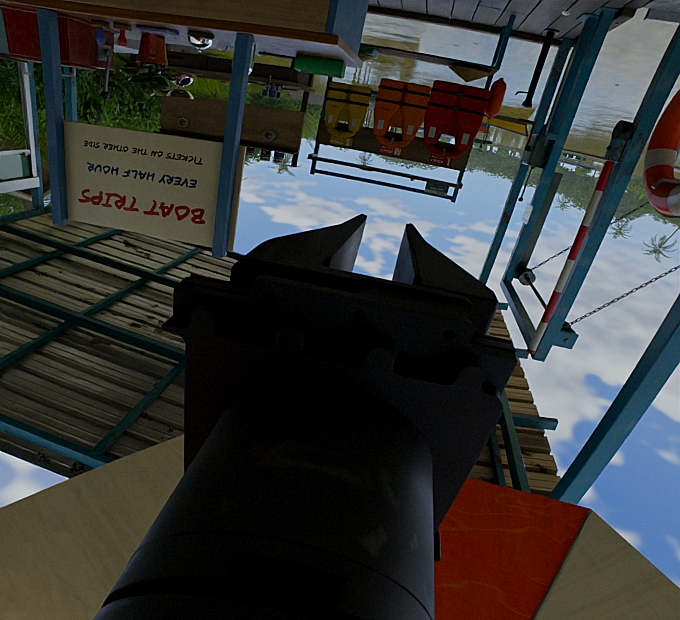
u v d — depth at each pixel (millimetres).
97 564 880
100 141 1463
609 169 1897
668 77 1682
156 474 1098
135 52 2164
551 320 2274
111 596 64
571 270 2168
